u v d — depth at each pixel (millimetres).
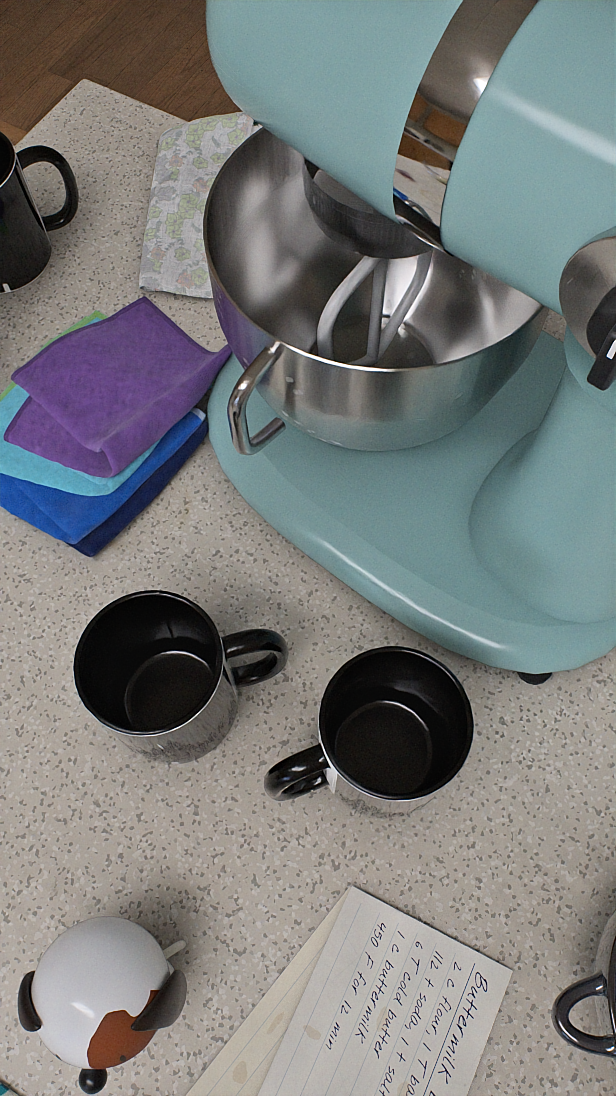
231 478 587
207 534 593
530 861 504
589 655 528
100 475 578
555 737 533
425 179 329
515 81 296
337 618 567
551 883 499
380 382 428
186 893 498
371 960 480
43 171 736
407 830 512
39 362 626
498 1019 470
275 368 450
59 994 400
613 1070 459
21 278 675
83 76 2114
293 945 487
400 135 325
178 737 461
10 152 613
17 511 590
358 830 512
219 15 354
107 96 774
